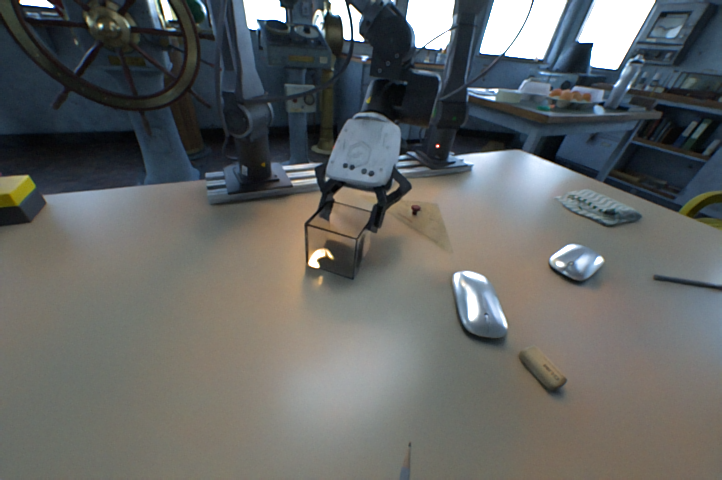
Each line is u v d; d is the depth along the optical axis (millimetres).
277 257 423
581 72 3059
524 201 667
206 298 348
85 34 1451
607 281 447
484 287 373
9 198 408
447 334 337
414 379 288
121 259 389
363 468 224
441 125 713
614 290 431
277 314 338
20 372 259
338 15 2399
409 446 235
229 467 217
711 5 2348
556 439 254
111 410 241
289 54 1909
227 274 384
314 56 1984
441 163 756
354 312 351
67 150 2486
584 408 279
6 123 2355
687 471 243
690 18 2431
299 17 2836
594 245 533
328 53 2013
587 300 407
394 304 368
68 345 284
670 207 2613
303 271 403
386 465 227
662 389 304
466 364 307
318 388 272
